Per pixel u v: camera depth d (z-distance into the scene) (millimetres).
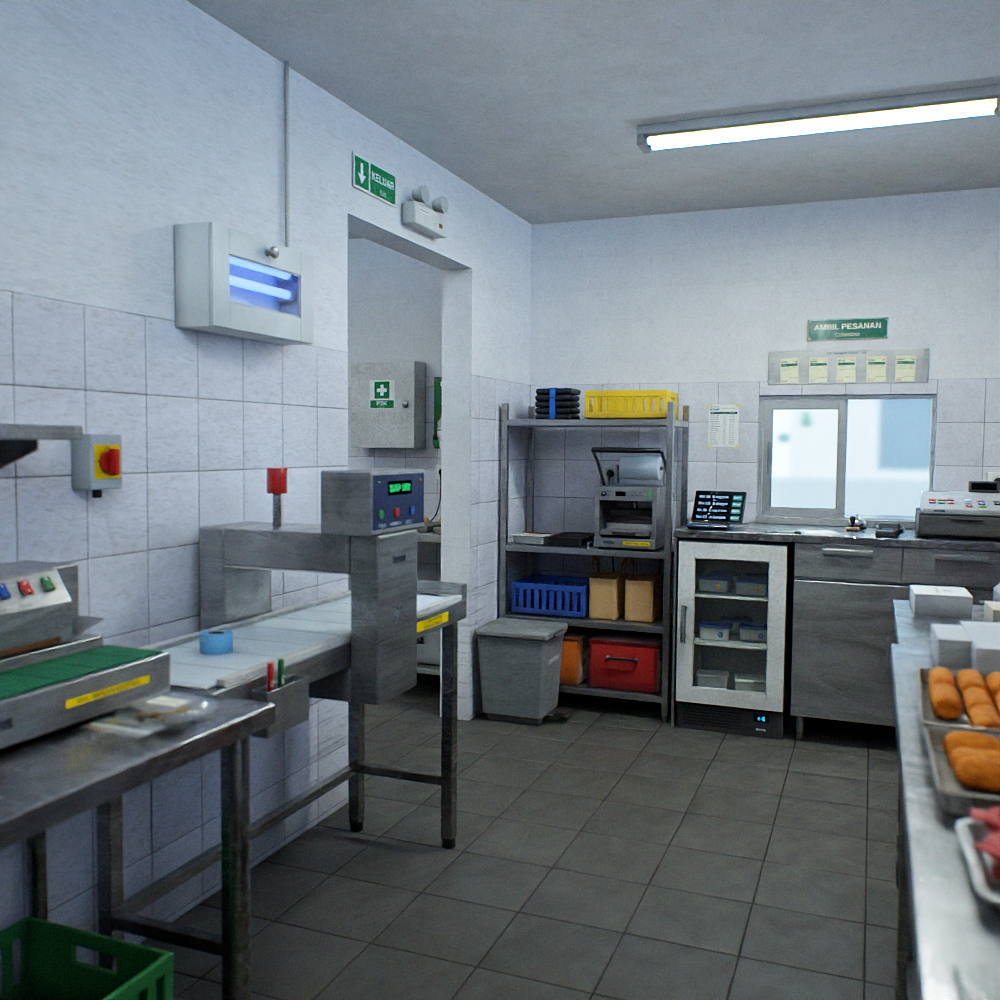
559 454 5064
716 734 4274
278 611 2731
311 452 3138
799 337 4595
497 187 4333
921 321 4396
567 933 2524
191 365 2575
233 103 2715
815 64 2905
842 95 3159
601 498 4537
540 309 5067
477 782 3641
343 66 2954
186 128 2535
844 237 4498
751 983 2297
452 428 4409
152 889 2263
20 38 2041
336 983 2281
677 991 2260
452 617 2993
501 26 2660
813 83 3057
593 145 3712
